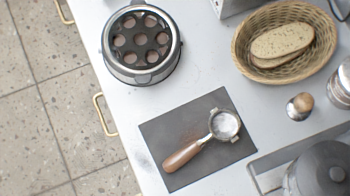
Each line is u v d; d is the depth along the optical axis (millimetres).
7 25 2403
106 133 1498
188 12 1448
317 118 1378
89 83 2338
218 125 1328
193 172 1337
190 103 1380
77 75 2347
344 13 1424
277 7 1395
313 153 1039
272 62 1379
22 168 2246
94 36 1431
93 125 2292
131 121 1374
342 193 1017
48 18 2412
